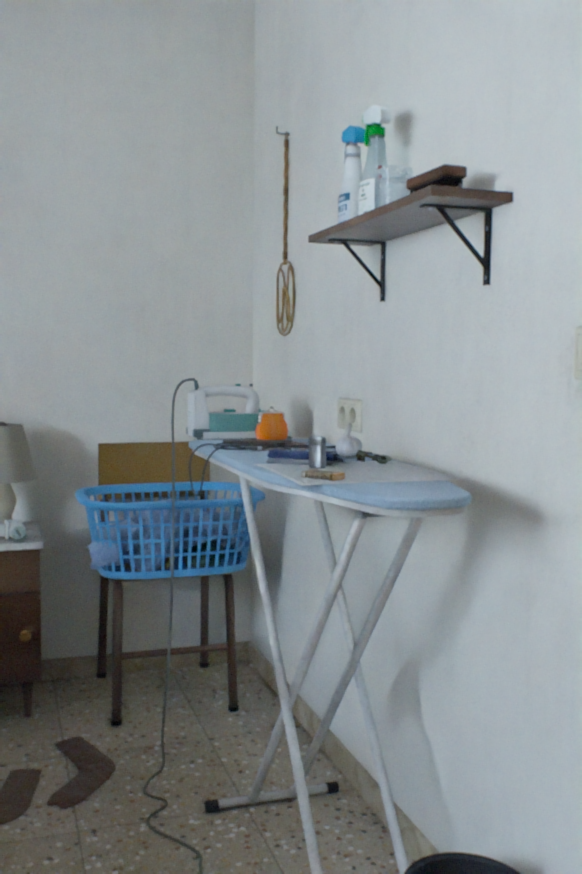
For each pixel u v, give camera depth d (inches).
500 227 61.18
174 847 76.41
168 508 98.68
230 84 117.70
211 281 119.10
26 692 103.51
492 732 63.25
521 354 58.96
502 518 61.53
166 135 115.60
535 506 57.69
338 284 90.57
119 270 115.13
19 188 110.42
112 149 113.59
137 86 113.92
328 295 93.38
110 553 98.21
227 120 117.98
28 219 111.06
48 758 93.28
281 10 107.13
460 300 66.65
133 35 113.24
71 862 73.95
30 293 111.87
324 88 93.53
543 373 56.61
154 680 116.49
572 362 53.72
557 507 55.40
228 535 101.81
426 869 57.73
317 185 96.05
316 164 96.25
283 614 110.24
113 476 114.29
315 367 97.59
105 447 113.65
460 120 66.22
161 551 99.42
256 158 118.48
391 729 79.84
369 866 73.83
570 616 54.31
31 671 101.53
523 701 59.39
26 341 112.20
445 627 69.75
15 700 109.12
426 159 71.56
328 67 92.31
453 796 68.94
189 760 93.16
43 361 113.06
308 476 59.72
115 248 114.74
